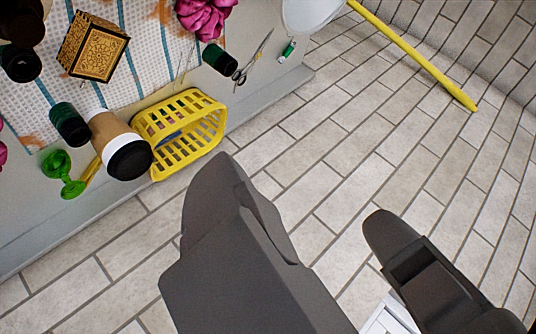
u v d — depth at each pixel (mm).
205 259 63
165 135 470
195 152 600
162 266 502
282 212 576
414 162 669
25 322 431
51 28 319
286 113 733
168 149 627
